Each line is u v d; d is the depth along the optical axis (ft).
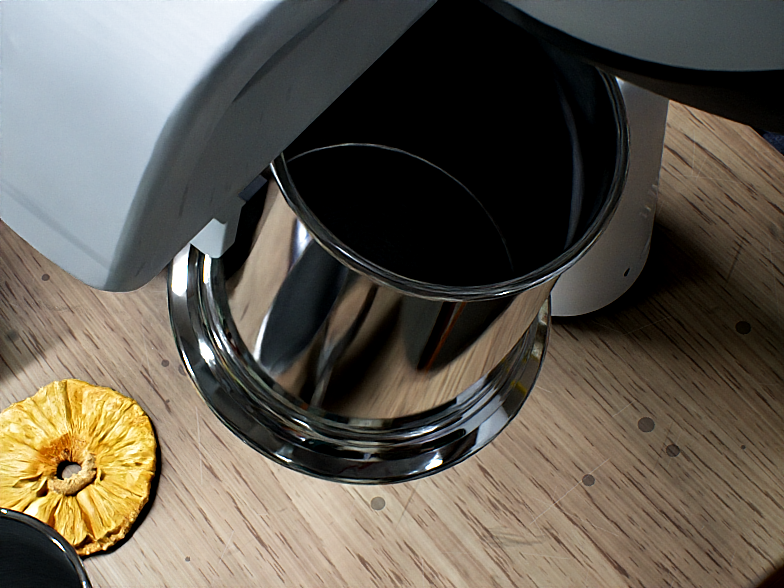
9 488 2.238
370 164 1.595
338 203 1.578
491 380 1.474
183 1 0.843
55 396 2.293
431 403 1.423
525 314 1.302
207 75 0.839
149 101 0.855
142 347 2.341
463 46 1.369
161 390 2.303
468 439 1.524
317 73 1.036
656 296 2.273
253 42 0.841
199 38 0.839
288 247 1.255
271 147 1.049
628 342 2.245
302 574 2.142
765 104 0.414
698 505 2.116
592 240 1.198
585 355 2.244
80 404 2.289
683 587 2.065
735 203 2.330
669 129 2.406
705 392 2.193
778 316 2.233
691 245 2.306
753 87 0.403
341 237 1.567
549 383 2.230
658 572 2.079
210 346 1.511
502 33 1.323
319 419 1.471
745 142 2.378
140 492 2.214
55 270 2.424
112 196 0.913
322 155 1.592
